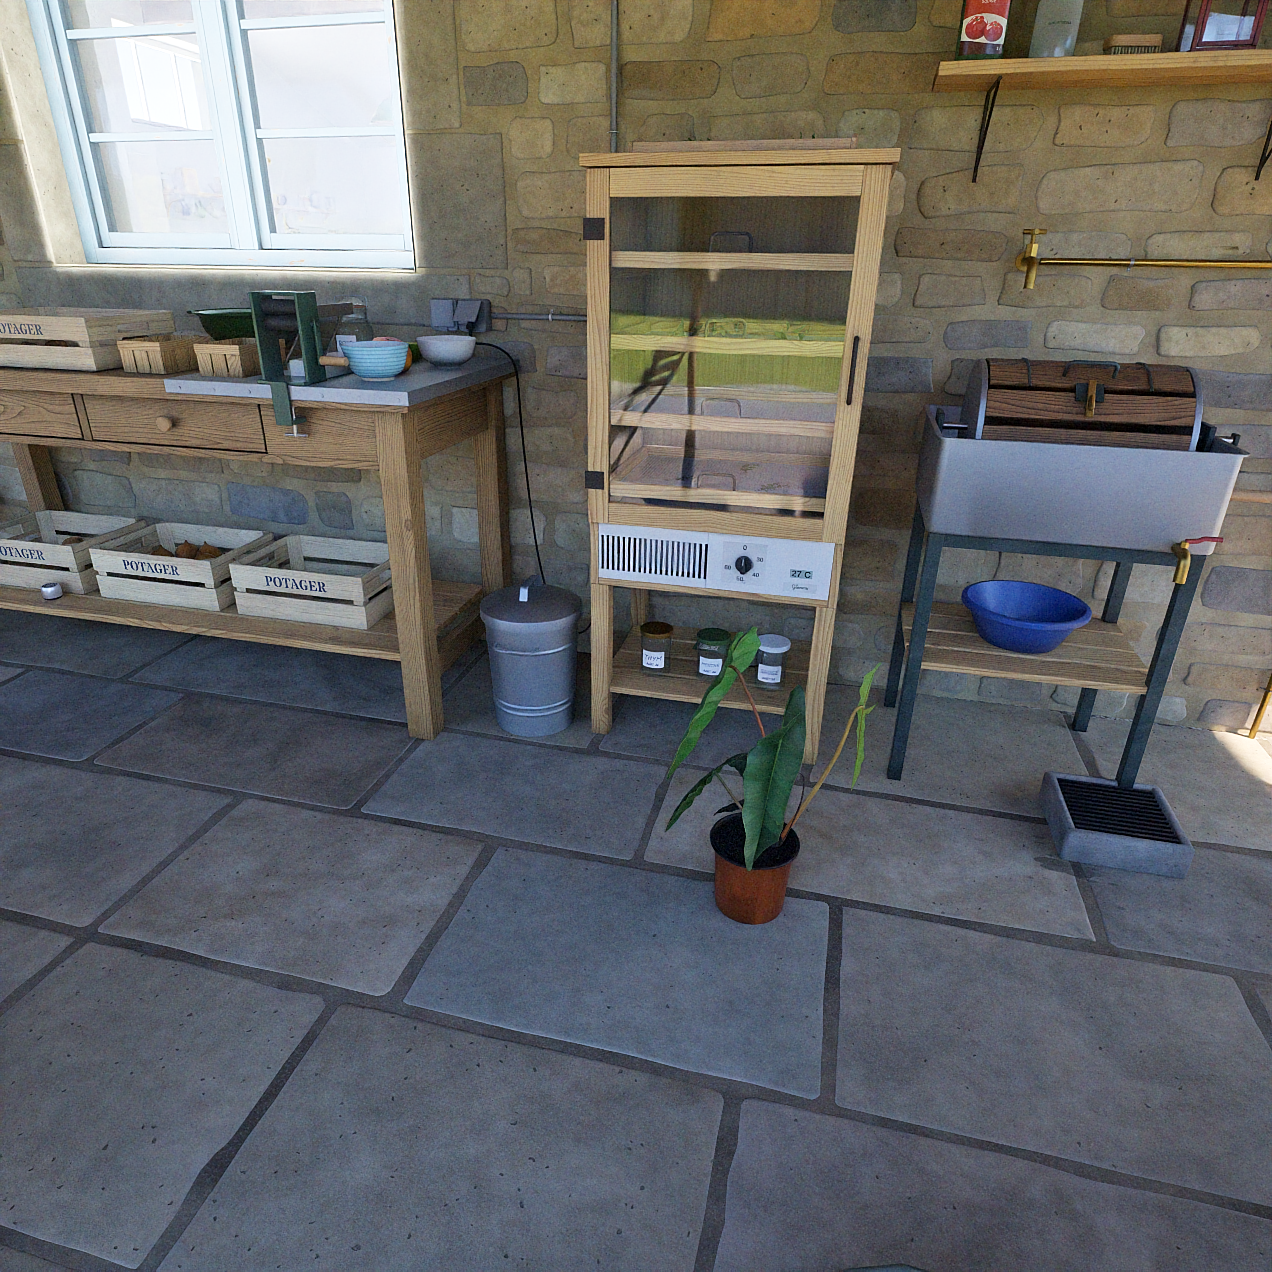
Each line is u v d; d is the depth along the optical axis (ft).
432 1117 3.993
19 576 8.130
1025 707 7.720
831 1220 3.587
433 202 7.227
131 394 6.280
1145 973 4.851
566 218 7.028
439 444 6.691
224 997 4.625
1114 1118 4.028
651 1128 3.954
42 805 6.195
